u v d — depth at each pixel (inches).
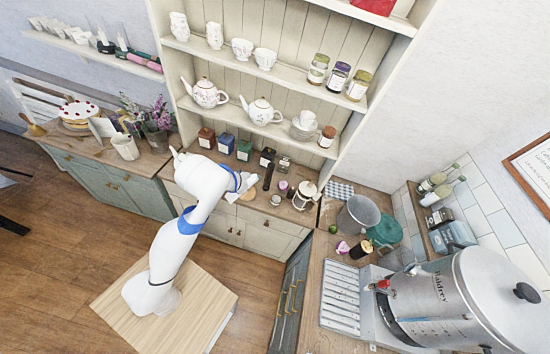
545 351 16.20
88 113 45.37
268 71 31.46
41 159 74.88
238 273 64.96
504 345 16.98
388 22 22.58
